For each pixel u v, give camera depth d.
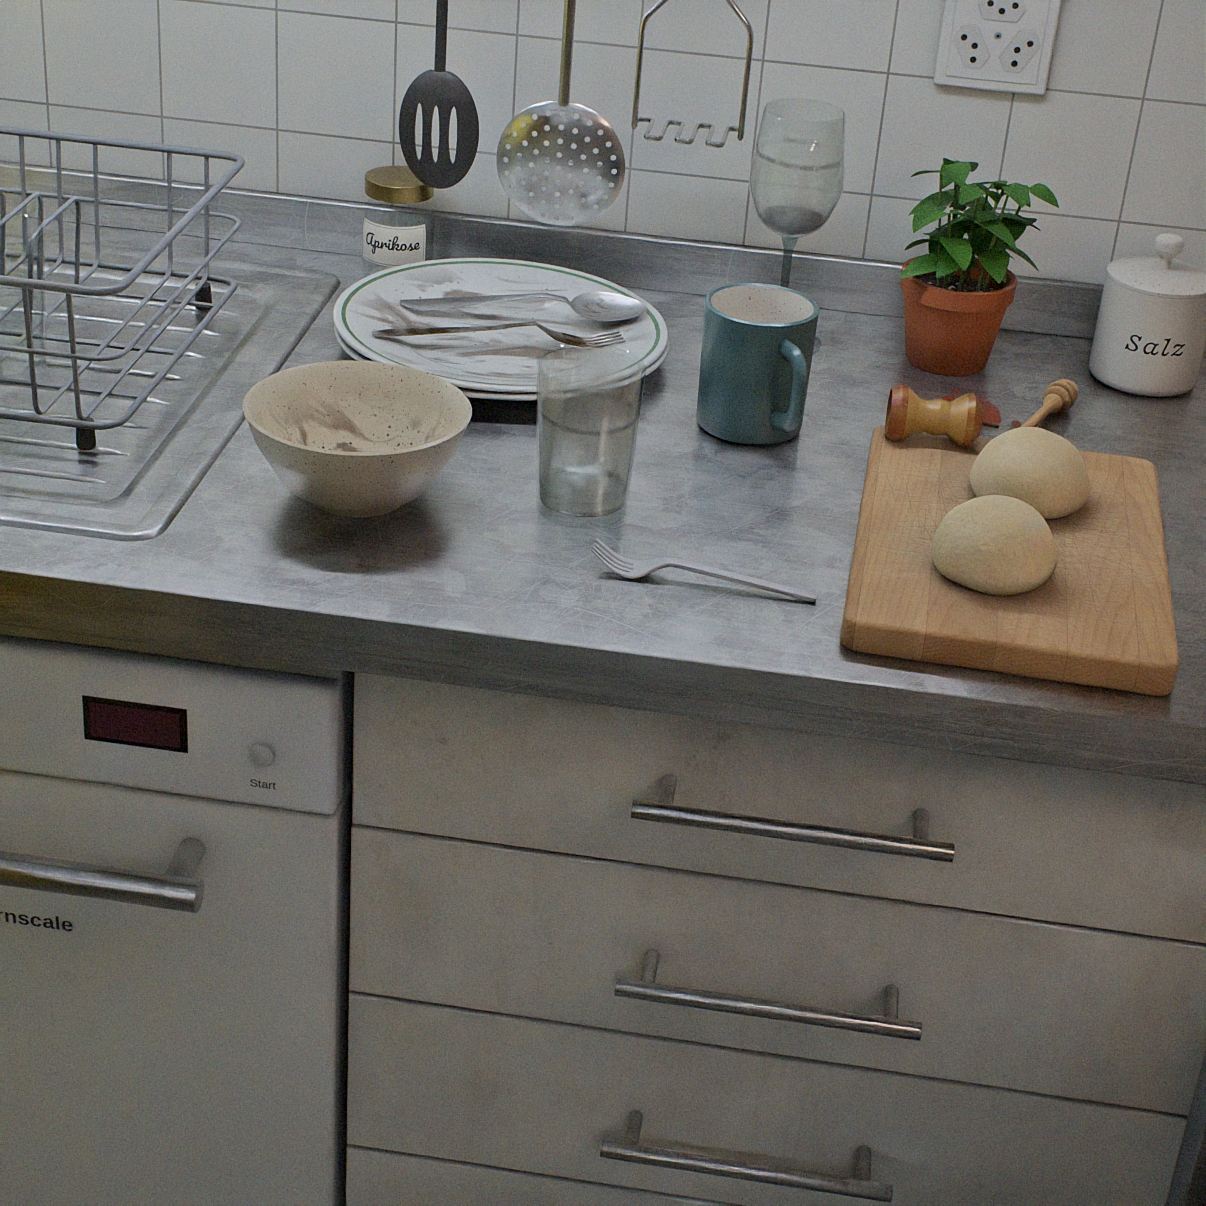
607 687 1.294
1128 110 1.693
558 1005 1.467
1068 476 1.409
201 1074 1.529
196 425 1.512
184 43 1.778
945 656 1.286
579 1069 1.491
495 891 1.429
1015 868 1.360
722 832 1.380
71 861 1.395
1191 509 1.504
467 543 1.388
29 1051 1.542
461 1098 1.520
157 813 1.424
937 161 1.733
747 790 1.362
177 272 1.715
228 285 1.757
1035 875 1.361
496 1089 1.511
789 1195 1.518
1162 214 1.728
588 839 1.398
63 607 1.324
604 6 1.714
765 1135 1.495
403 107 1.710
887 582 1.332
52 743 1.404
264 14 1.757
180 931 1.469
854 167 1.746
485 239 1.812
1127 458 1.519
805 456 1.540
